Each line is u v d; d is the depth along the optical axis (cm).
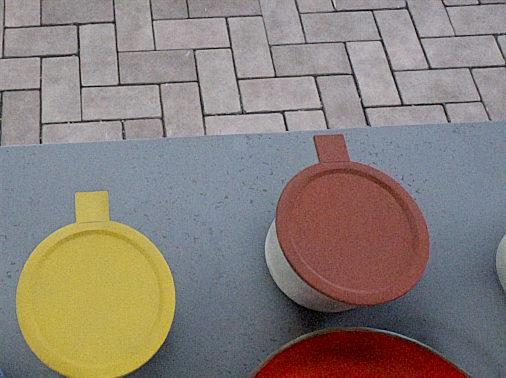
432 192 57.3
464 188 57.4
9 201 57.0
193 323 51.7
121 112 157.0
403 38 167.8
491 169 58.4
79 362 42.4
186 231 55.6
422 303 52.4
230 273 53.7
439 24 170.0
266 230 55.6
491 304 52.3
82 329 43.4
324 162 49.3
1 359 50.4
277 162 58.8
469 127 60.5
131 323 43.6
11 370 50.0
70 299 44.5
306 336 47.7
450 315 51.9
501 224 55.7
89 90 160.2
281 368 48.7
